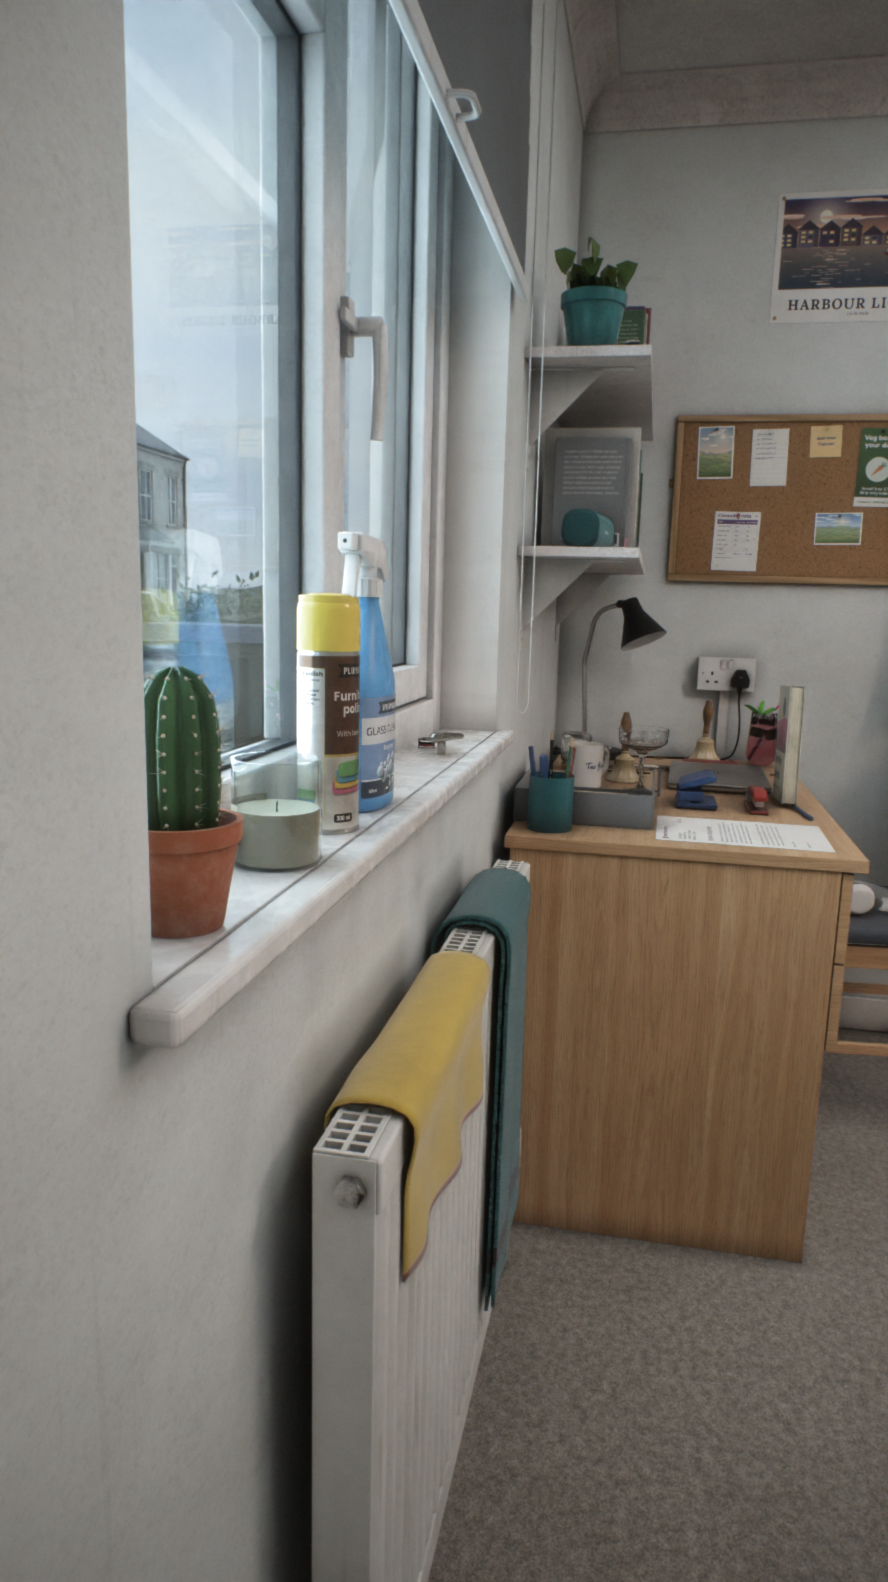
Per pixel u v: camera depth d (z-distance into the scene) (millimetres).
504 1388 1474
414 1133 776
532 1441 1381
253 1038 695
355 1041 955
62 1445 482
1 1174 421
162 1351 584
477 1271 1263
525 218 1560
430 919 1268
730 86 2418
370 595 993
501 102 1298
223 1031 642
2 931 411
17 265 394
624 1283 1711
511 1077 1307
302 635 884
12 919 418
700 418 2583
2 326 388
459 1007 984
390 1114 778
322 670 880
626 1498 1297
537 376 1851
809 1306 1667
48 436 421
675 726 2749
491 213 1239
